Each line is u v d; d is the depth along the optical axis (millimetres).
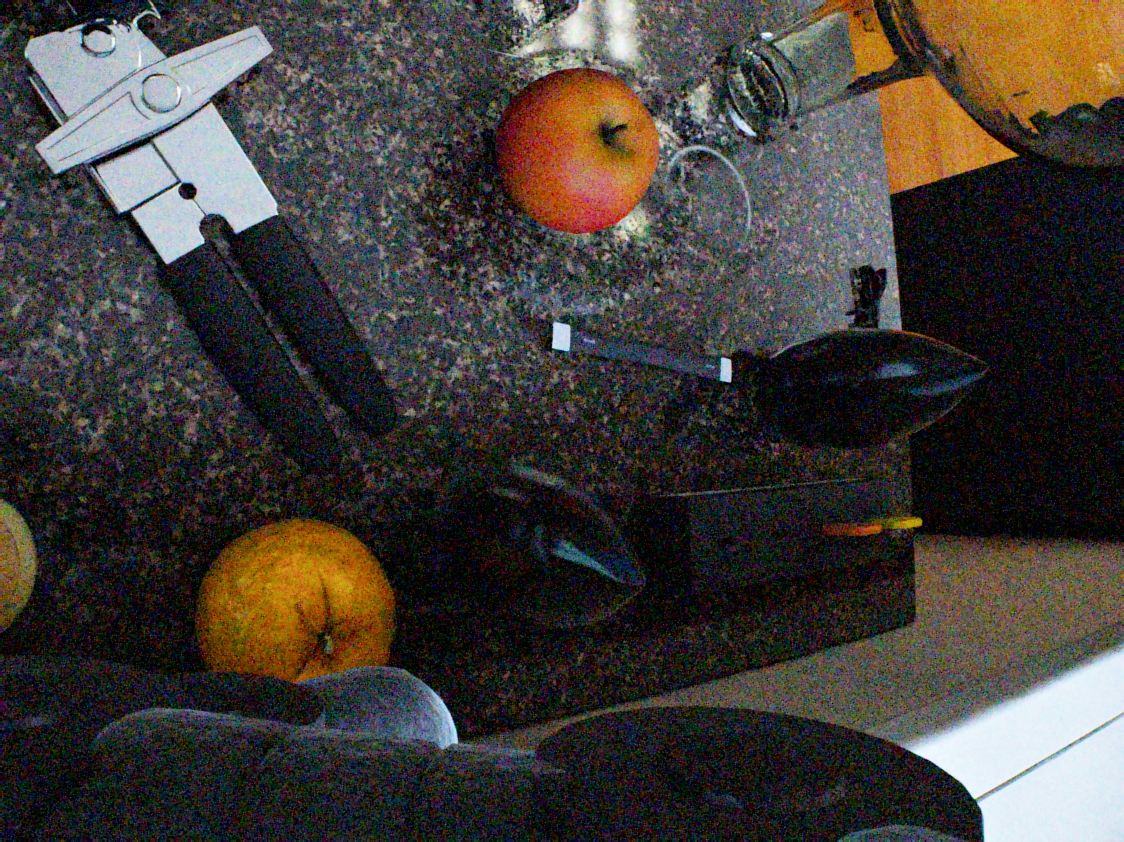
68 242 273
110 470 277
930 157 1972
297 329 308
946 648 449
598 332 392
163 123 280
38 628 260
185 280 286
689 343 422
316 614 257
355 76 334
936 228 978
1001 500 912
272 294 304
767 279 456
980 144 2117
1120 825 306
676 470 412
